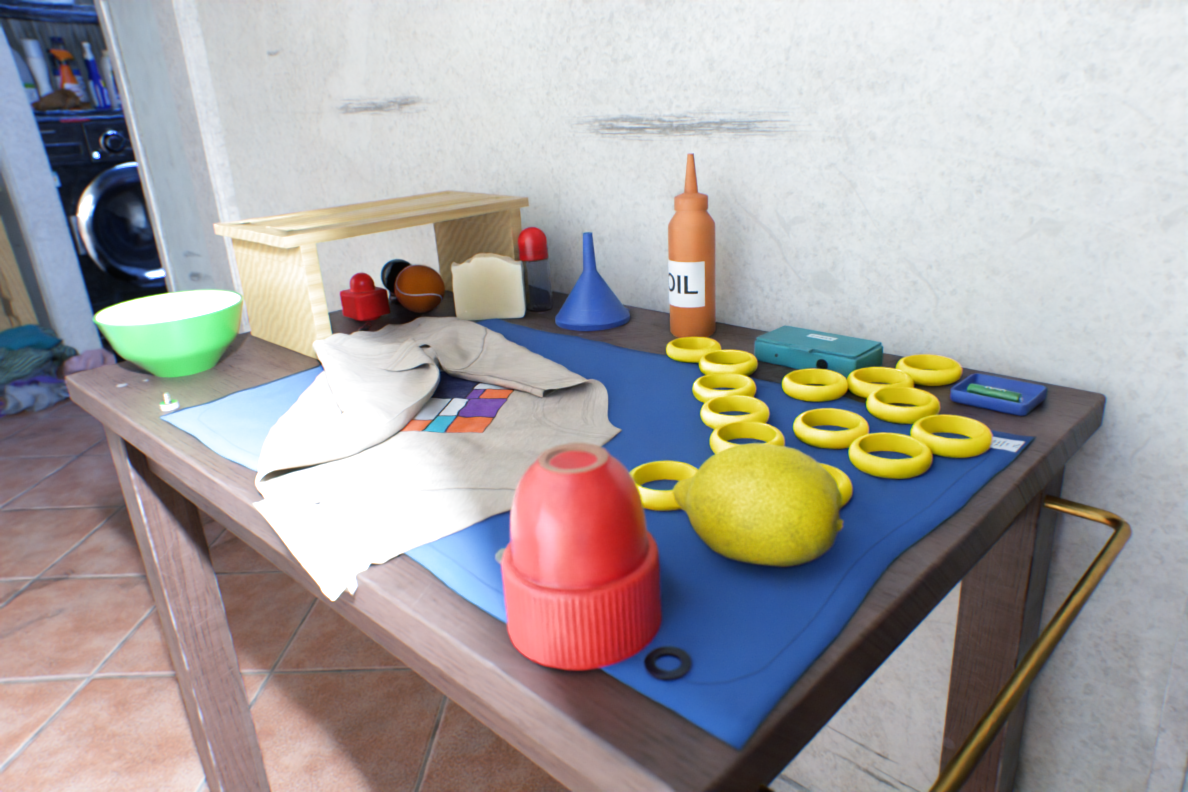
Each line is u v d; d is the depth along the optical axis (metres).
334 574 0.515
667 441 0.677
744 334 0.951
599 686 0.408
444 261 1.217
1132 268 0.710
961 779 0.446
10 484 2.477
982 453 0.621
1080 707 0.857
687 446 0.667
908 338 0.869
